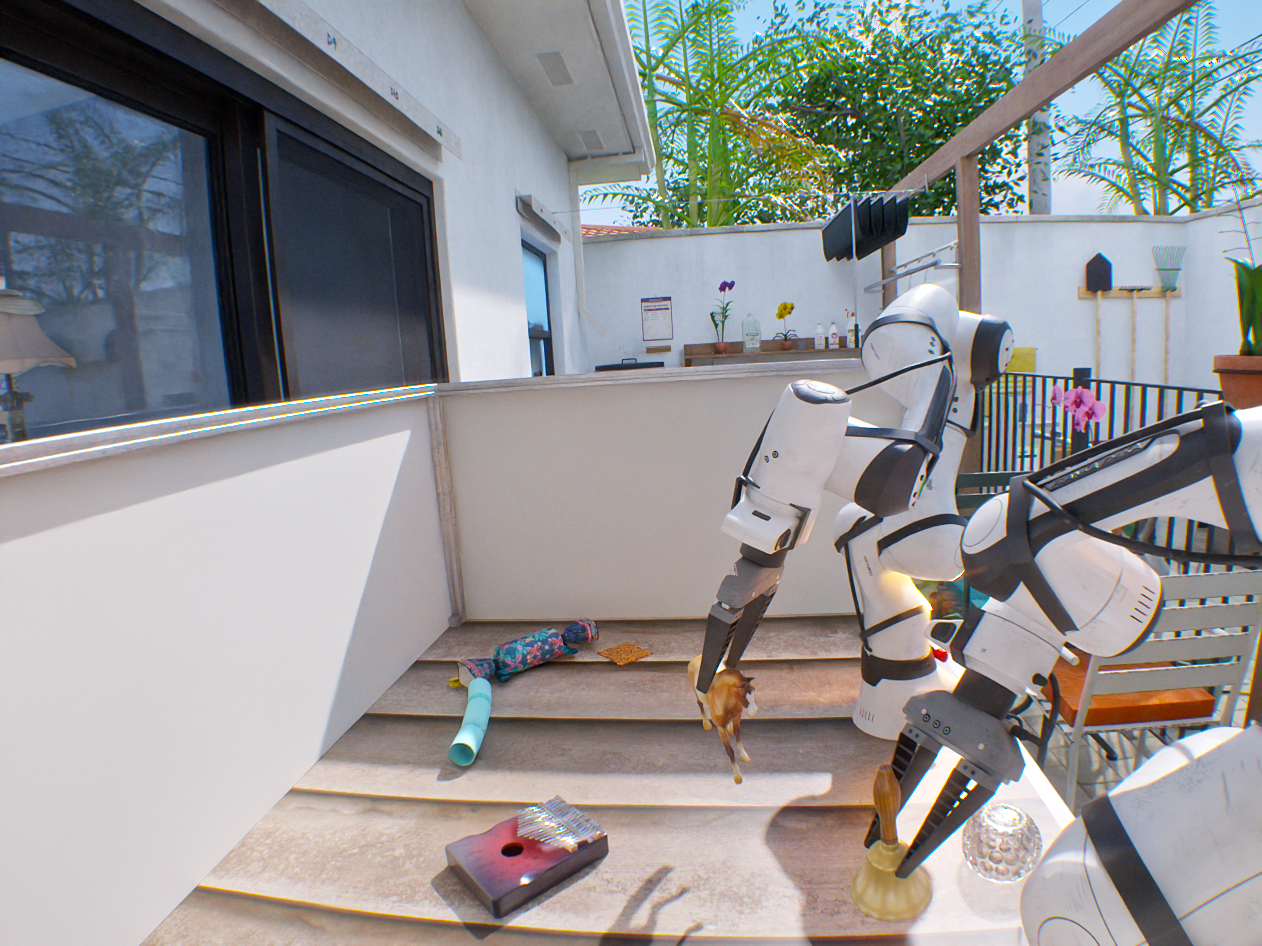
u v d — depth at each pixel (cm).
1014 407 323.9
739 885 85.1
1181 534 404.5
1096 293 497.9
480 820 101.5
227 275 139.5
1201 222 462.7
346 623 132.1
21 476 65.6
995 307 508.9
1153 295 493.8
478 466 179.0
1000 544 55.3
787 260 515.7
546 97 362.3
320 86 148.7
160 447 86.6
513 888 82.4
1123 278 495.5
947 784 63.5
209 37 112.1
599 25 287.5
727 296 524.3
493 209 291.4
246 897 84.4
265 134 136.0
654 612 180.9
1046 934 34.3
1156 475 43.8
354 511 137.3
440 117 228.0
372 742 125.2
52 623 68.5
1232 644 141.8
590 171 522.0
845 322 520.7
